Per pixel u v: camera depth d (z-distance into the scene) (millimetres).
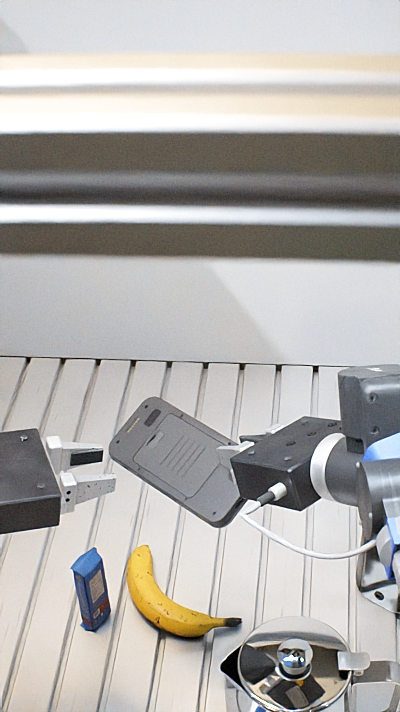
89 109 179
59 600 1244
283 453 837
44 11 1230
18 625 1218
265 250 189
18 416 1500
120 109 178
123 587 1270
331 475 793
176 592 1245
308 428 876
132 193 192
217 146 176
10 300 1533
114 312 1527
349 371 783
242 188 189
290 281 1457
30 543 1315
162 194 191
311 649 949
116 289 1499
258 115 174
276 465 816
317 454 811
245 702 948
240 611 1219
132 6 1215
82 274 1488
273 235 187
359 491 723
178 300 1500
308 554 762
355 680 960
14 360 1598
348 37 1213
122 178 190
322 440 819
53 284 1505
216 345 1548
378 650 1166
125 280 1487
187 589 1248
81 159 180
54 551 1303
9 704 1134
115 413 1495
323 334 1513
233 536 1309
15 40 1259
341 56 191
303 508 812
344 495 789
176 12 1215
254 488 848
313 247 187
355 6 1186
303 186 187
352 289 1455
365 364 1542
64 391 1537
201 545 1300
